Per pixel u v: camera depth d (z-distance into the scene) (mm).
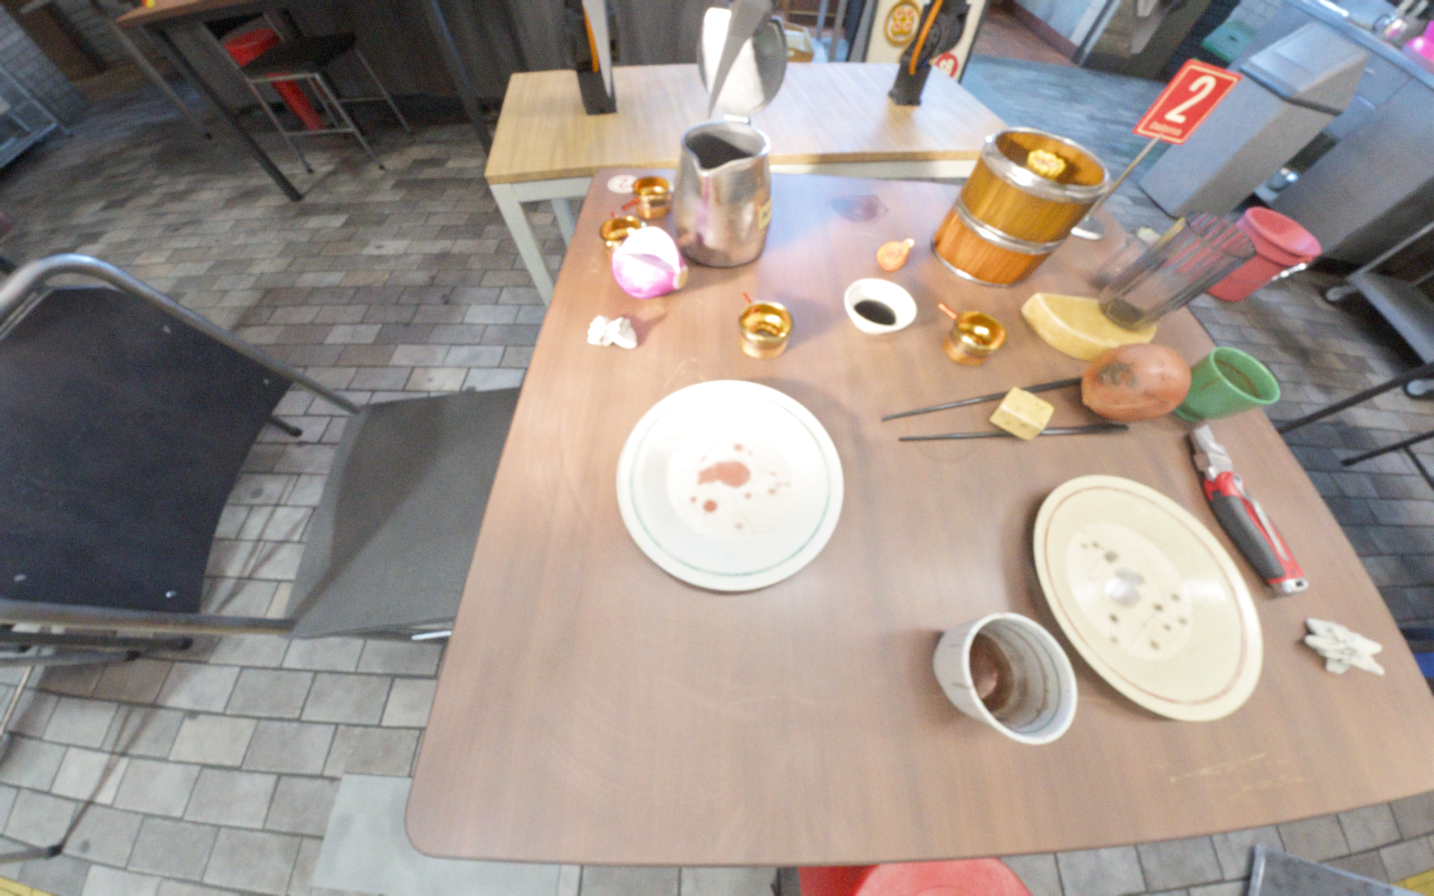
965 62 1777
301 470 1096
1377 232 1511
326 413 1190
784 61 335
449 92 2330
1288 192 1766
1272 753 234
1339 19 1433
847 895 416
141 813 717
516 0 1687
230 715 814
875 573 285
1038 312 400
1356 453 1269
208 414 457
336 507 574
